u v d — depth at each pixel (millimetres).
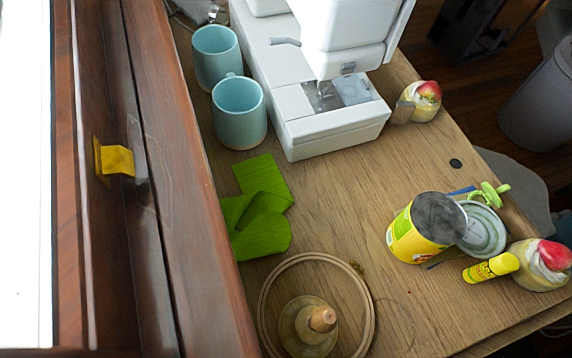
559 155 1574
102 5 457
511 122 1559
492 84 1797
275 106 518
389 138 595
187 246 293
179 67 407
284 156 558
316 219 503
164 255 291
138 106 373
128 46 420
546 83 1349
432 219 405
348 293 451
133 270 279
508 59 1918
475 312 450
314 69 421
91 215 235
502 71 1859
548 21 1947
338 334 424
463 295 461
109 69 396
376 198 530
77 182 240
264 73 538
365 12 350
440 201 418
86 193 239
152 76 395
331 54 395
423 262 477
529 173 911
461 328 438
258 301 428
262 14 600
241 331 262
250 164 542
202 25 718
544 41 1980
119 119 359
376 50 411
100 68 376
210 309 268
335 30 356
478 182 560
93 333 194
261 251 461
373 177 550
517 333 462
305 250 477
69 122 264
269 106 561
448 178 560
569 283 481
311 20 364
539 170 1520
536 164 1536
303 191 526
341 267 460
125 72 395
